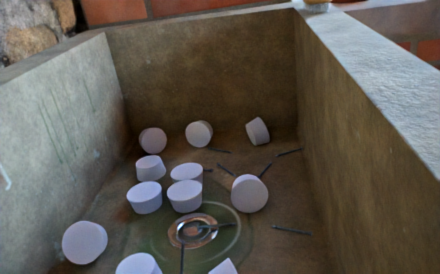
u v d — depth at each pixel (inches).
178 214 19.19
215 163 23.49
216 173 22.36
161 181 22.42
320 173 17.36
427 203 5.66
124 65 25.86
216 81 25.92
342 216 12.75
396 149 6.81
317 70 15.52
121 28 24.98
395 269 7.48
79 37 23.86
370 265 9.47
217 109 26.98
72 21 26.26
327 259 15.06
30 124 16.18
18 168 15.16
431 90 8.12
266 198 18.24
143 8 26.23
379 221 8.32
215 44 24.63
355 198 10.52
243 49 24.65
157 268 15.01
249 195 18.13
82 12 28.71
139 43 25.00
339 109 11.67
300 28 20.33
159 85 26.40
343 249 13.11
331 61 12.30
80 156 20.24
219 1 25.58
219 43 24.58
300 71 22.26
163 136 25.92
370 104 8.23
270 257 15.59
